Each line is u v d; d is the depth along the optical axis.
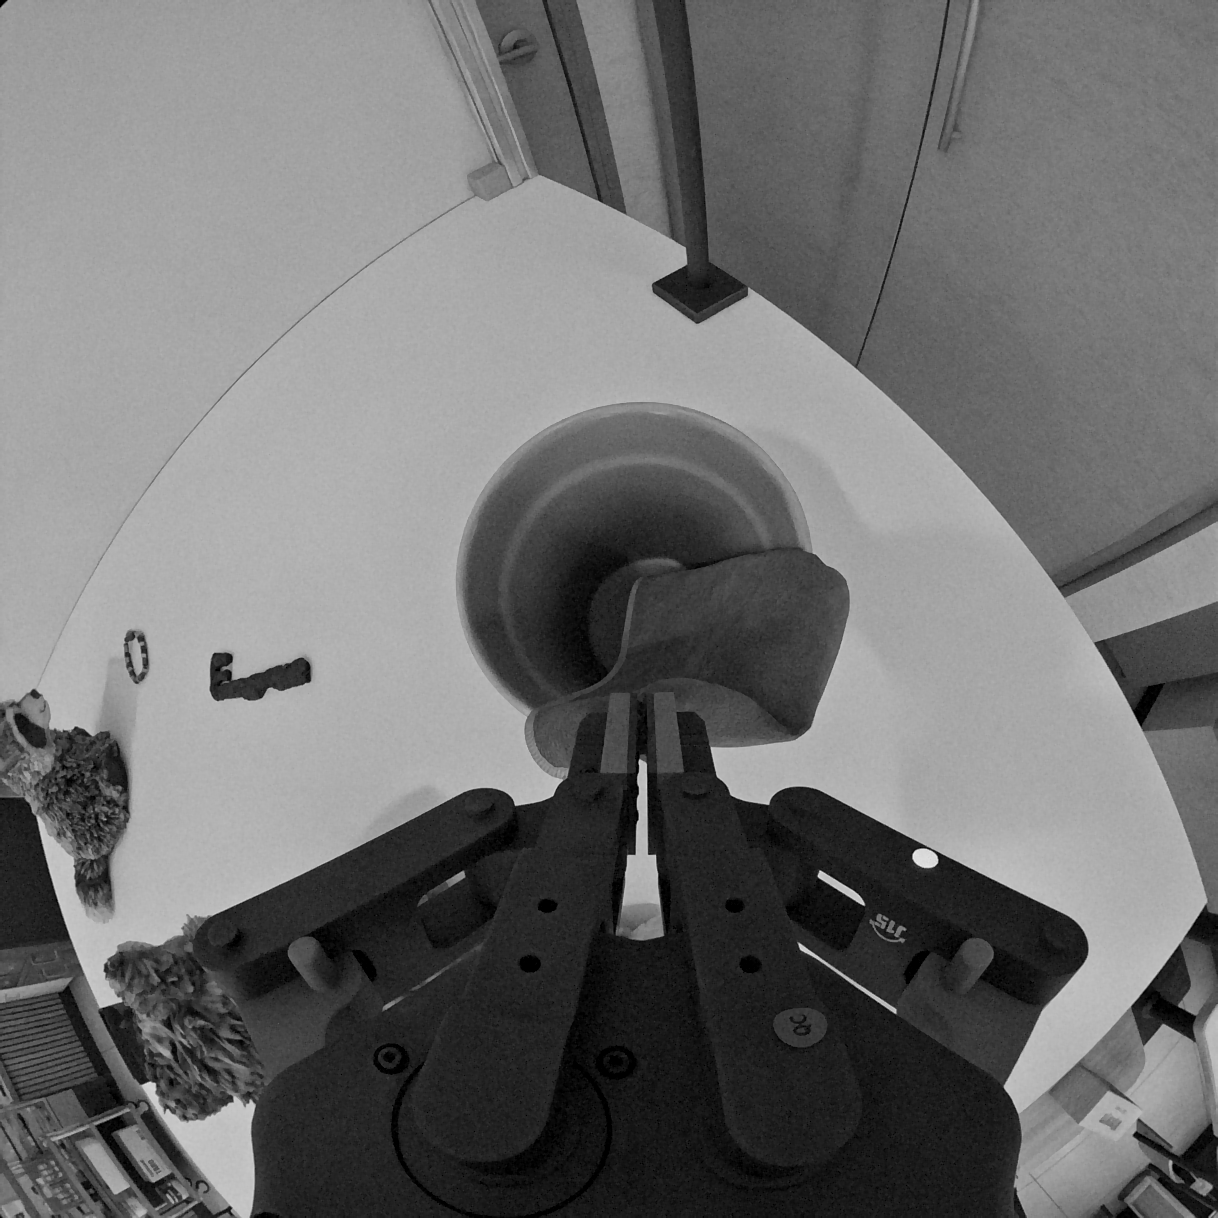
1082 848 0.216
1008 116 0.217
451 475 0.366
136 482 0.459
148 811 0.359
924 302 0.547
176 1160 0.876
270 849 0.323
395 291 0.448
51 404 0.285
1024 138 0.225
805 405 0.328
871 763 0.267
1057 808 0.230
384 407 0.400
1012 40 0.132
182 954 0.145
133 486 0.459
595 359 0.368
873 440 0.313
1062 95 0.146
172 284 0.319
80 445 0.353
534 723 0.155
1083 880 0.210
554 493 0.236
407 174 0.403
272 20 0.145
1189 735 0.601
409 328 0.424
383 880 0.061
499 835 0.075
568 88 0.521
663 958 0.051
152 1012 0.111
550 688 0.213
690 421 0.199
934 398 0.673
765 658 0.161
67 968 0.681
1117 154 0.148
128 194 0.200
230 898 0.319
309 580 0.371
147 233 0.251
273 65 0.192
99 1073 0.998
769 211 0.655
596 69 0.505
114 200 0.192
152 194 0.221
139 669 0.404
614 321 0.376
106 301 0.268
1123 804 0.214
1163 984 0.573
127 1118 0.851
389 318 0.436
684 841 0.070
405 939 0.062
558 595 0.274
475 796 0.079
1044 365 0.432
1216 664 0.532
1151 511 0.382
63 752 0.305
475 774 0.309
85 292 0.239
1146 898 0.186
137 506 0.478
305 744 0.337
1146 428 0.332
